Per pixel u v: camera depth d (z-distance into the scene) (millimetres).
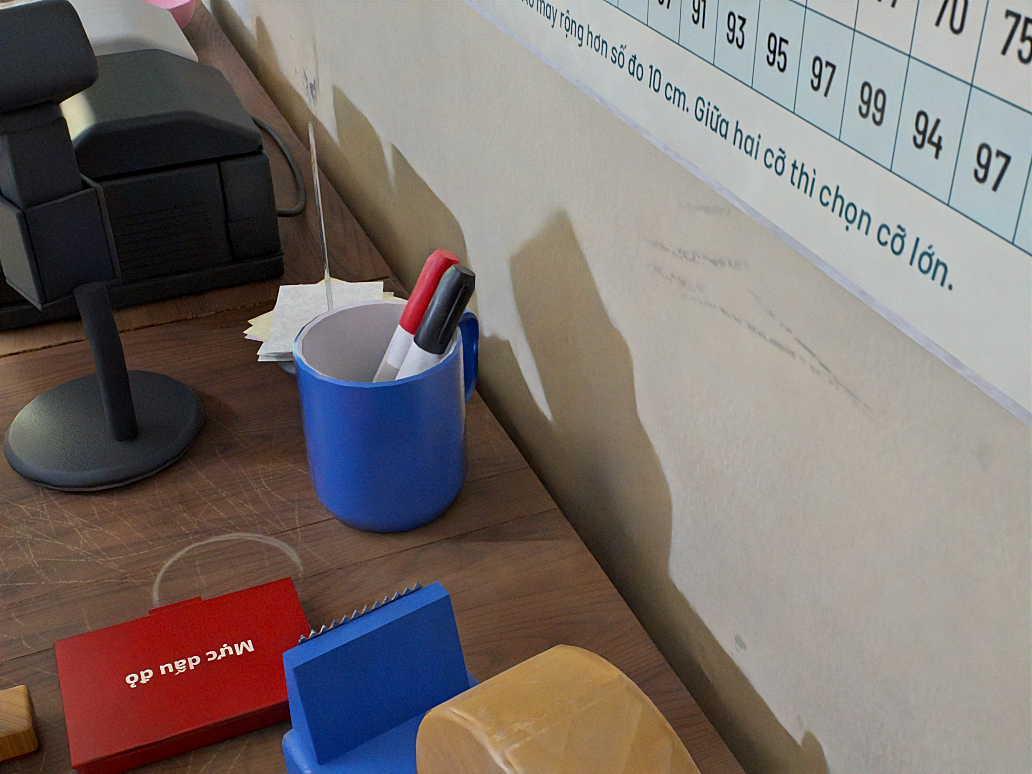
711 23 380
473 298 825
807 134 346
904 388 404
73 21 572
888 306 329
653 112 429
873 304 335
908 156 307
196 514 633
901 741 454
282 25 1209
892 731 459
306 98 1182
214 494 646
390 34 867
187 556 606
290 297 766
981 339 298
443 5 747
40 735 513
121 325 794
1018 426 357
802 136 348
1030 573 367
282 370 746
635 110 441
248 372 745
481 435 687
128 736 494
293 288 776
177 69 833
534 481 651
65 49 570
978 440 375
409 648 474
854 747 488
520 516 627
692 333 537
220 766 499
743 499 528
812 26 332
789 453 483
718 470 544
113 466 646
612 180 578
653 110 429
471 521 625
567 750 335
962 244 296
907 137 306
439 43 770
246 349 767
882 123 314
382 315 630
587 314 644
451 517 628
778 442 489
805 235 358
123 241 783
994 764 405
